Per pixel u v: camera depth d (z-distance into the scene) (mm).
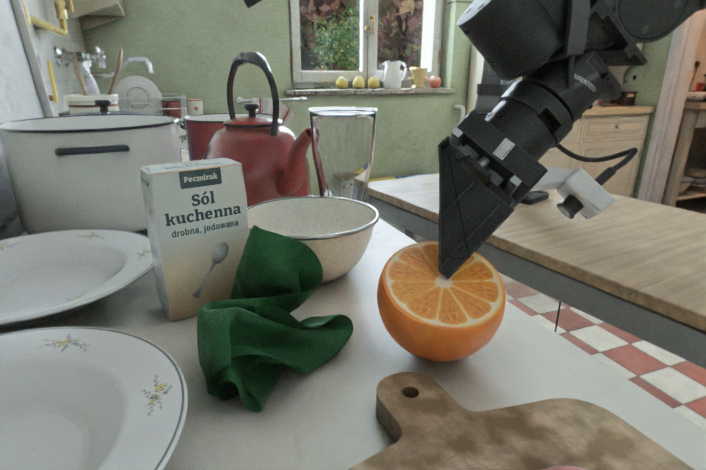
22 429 285
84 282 484
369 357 376
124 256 497
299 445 287
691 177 3838
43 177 612
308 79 2854
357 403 324
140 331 413
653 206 789
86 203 628
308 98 2789
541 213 749
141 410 266
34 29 1327
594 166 3172
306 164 806
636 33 354
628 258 568
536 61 347
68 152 574
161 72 2459
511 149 337
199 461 275
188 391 336
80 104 1179
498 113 371
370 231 495
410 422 281
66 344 329
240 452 282
